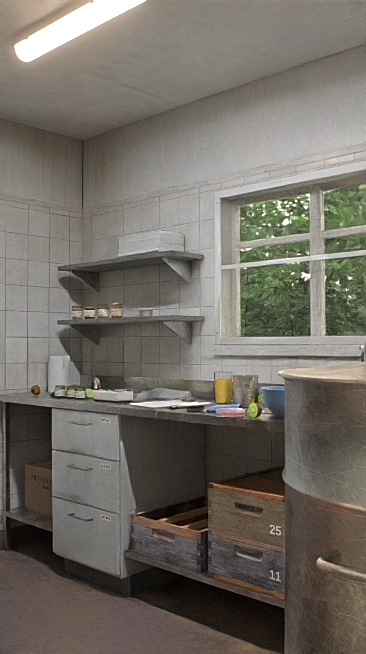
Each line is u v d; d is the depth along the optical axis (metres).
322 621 0.619
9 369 3.700
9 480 3.629
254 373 3.157
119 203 3.854
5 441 3.618
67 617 2.719
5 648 2.426
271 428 2.326
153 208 3.658
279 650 2.412
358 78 2.796
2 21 2.559
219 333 3.284
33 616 2.725
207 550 2.660
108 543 2.938
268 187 3.088
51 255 3.924
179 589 3.041
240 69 3.043
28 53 2.662
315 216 3.018
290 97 3.039
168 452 3.141
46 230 3.901
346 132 2.835
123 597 2.943
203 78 3.149
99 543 2.982
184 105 3.512
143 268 3.707
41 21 2.565
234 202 3.356
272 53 2.870
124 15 2.526
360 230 2.764
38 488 3.557
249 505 2.470
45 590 3.023
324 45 2.787
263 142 3.145
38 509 3.557
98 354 3.970
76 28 2.448
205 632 2.575
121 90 3.296
